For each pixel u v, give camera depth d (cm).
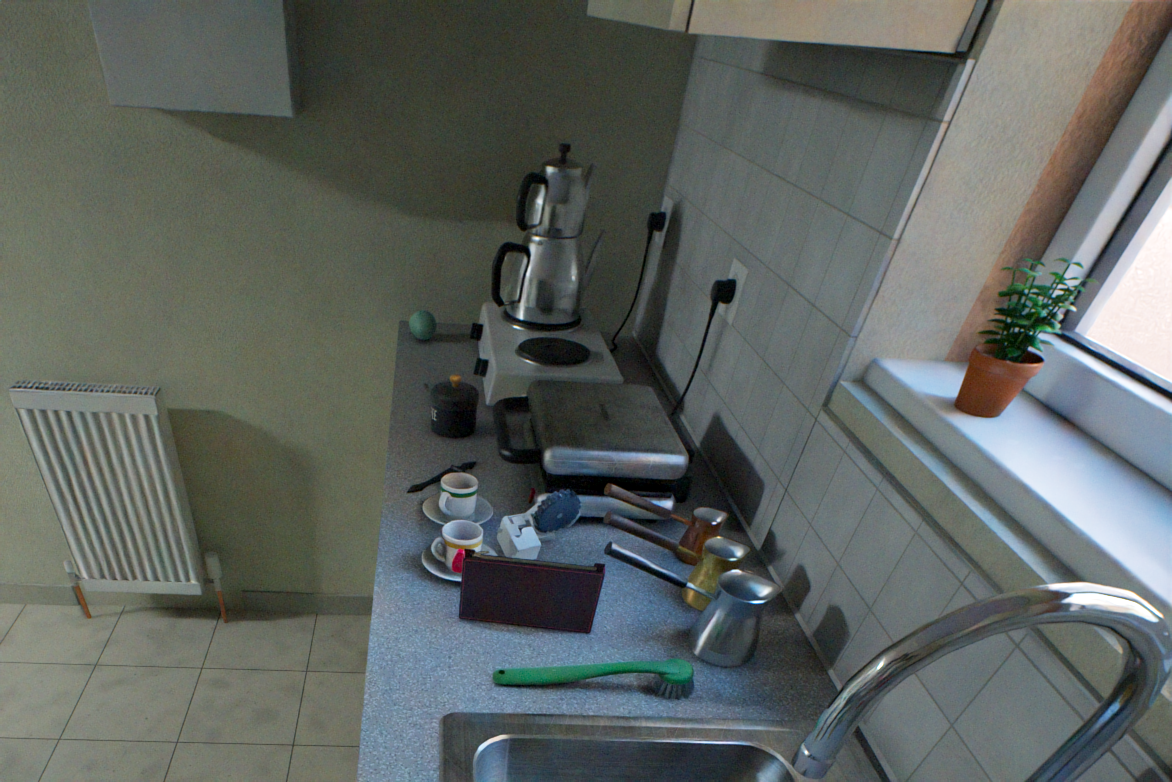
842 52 92.3
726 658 90.4
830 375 93.4
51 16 139.4
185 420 197.0
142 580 222.3
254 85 136.4
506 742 81.4
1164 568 58.2
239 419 197.0
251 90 136.9
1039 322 71.9
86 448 191.4
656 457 106.5
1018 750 63.1
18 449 202.4
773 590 88.0
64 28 140.6
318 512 218.0
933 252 82.5
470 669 88.7
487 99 149.2
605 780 86.3
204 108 138.7
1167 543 61.1
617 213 163.9
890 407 87.5
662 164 157.4
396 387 149.4
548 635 94.2
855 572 87.1
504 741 81.3
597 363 143.6
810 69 99.9
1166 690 52.2
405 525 111.5
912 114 78.7
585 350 145.5
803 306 100.4
